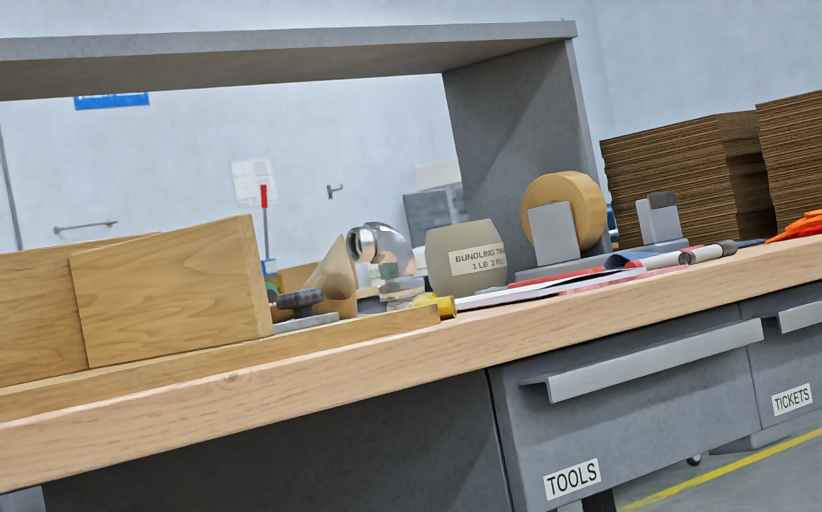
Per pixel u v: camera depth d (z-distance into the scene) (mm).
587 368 1810
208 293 1600
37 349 1662
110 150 8549
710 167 2759
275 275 8437
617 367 1848
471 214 2945
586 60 11564
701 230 2779
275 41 2315
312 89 9639
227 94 9170
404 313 1665
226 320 1590
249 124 9254
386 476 1864
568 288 1872
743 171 2775
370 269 9604
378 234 2236
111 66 2186
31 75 2132
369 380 1571
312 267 9031
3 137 8099
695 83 11340
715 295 2004
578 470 1832
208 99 9067
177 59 2235
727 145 2755
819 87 10854
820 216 2457
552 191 2708
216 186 9021
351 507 1895
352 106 9853
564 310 1793
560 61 2816
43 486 2176
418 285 2251
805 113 2659
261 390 1474
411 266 2255
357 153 9828
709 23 11239
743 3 11089
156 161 8752
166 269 1627
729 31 11165
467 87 2924
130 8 8770
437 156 10325
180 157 8871
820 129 2647
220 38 2244
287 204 9373
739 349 2094
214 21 9176
